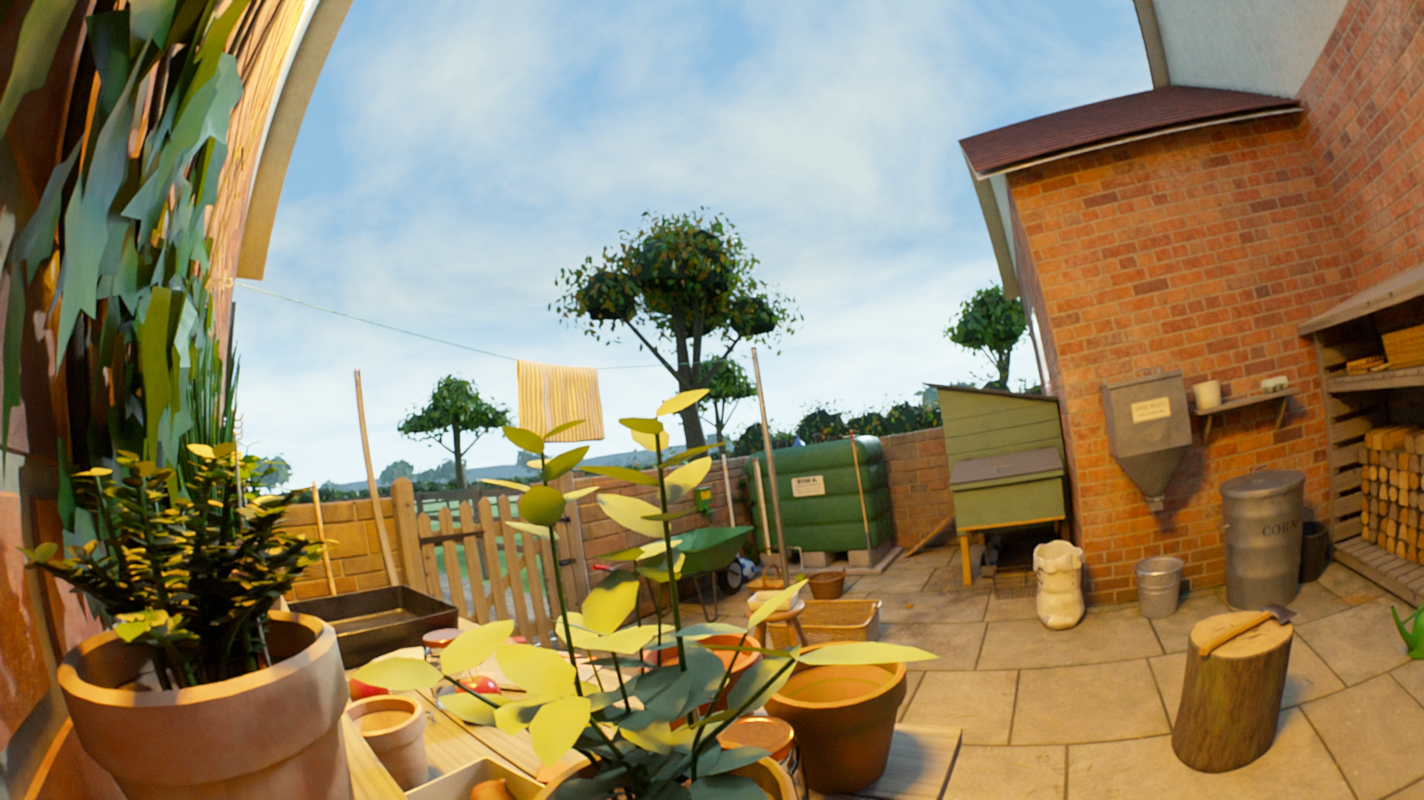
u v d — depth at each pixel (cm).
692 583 401.7
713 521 441.7
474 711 18.3
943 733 38.1
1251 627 74.6
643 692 20.0
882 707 32.1
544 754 11.4
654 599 341.6
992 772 111.5
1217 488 169.2
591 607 19.7
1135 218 196.4
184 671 6.1
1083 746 105.5
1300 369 138.1
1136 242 197.5
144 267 11.6
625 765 17.9
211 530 9.7
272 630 11.9
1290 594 110.3
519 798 32.6
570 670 16.2
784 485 436.0
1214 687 72.0
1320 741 41.1
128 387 13.4
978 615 244.6
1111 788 81.2
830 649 16.9
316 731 8.0
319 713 8.4
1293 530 113.0
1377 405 100.9
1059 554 220.5
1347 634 66.0
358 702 36.4
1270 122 132.5
